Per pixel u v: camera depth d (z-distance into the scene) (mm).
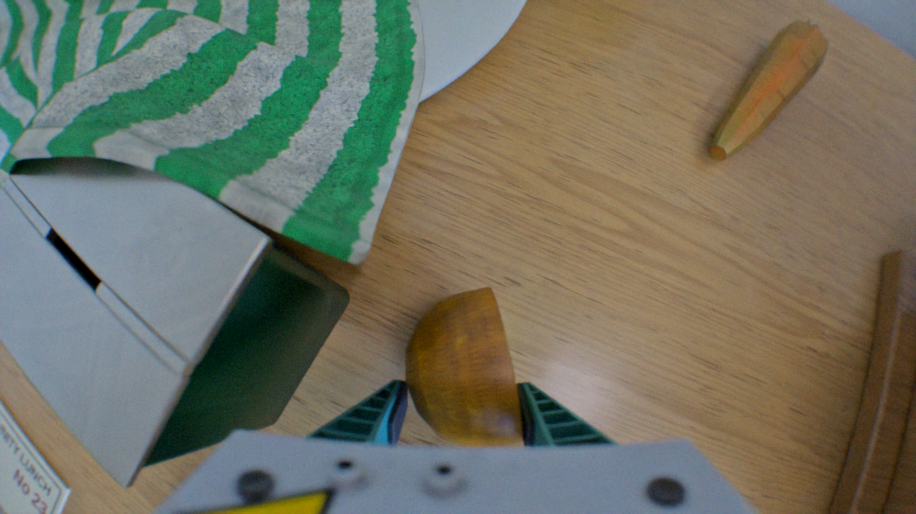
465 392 115
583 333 171
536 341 170
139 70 120
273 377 134
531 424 116
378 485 57
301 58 165
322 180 135
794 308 171
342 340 171
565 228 182
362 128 159
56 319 84
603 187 187
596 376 166
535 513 51
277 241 183
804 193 185
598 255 179
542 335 171
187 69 136
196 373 87
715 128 195
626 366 167
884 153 192
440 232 182
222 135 128
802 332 167
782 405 159
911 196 185
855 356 163
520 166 190
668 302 173
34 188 94
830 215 182
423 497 55
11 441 154
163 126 108
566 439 98
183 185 93
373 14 198
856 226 180
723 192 186
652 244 180
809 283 173
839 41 214
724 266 176
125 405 79
